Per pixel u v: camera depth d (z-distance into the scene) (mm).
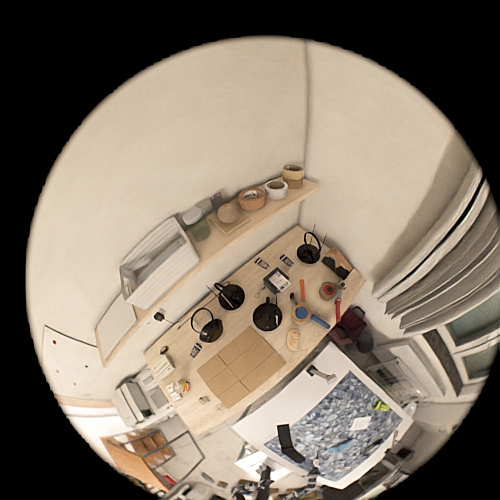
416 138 185
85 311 331
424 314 500
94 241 278
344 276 962
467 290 209
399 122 190
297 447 581
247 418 717
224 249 542
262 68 159
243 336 870
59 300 175
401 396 1091
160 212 450
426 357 731
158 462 635
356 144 453
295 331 828
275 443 612
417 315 563
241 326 904
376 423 565
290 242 1154
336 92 256
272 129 475
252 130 433
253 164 583
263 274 1048
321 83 243
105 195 232
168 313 840
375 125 295
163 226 487
